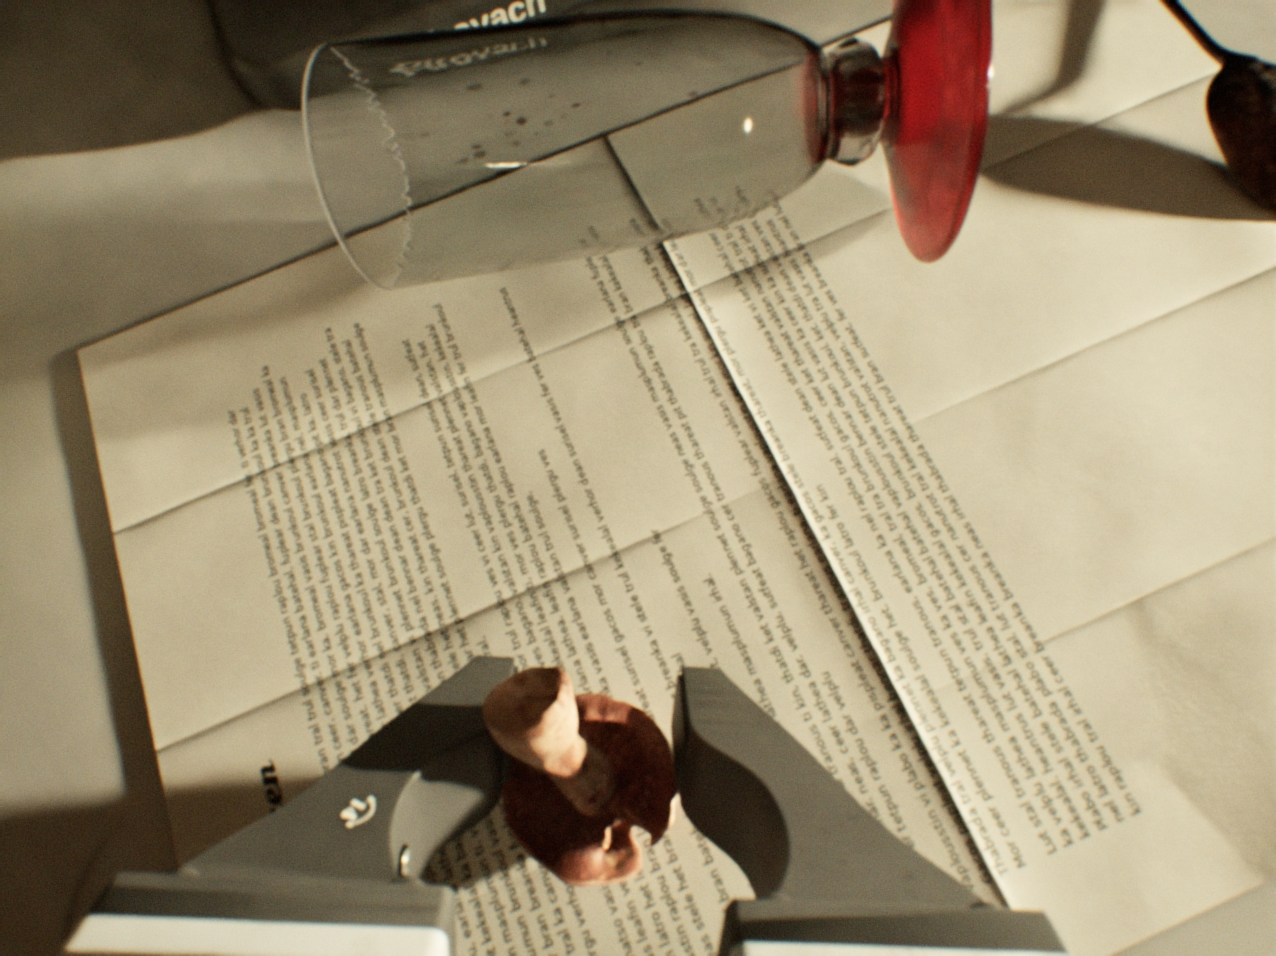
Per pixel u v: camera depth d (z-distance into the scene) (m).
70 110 0.247
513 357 0.203
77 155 0.240
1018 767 0.163
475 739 0.134
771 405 0.193
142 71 0.249
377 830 0.112
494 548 0.188
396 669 0.181
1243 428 0.181
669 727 0.171
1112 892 0.154
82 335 0.219
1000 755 0.164
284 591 0.189
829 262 0.204
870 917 0.093
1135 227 0.199
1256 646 0.166
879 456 0.186
